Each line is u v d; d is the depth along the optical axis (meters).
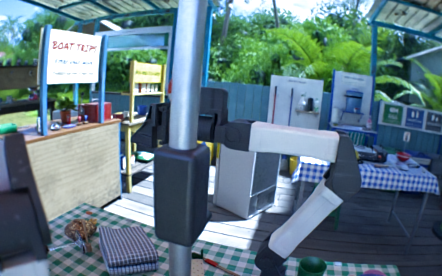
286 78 3.841
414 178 1.605
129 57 11.199
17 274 0.163
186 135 0.379
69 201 1.851
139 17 19.981
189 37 0.351
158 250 0.750
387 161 1.971
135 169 2.915
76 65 1.824
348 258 1.782
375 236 2.073
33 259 0.184
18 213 0.177
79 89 12.063
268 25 21.530
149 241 0.685
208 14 4.055
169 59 4.370
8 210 0.171
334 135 0.485
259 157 2.360
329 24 10.148
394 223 2.282
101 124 2.182
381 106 3.460
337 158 0.472
